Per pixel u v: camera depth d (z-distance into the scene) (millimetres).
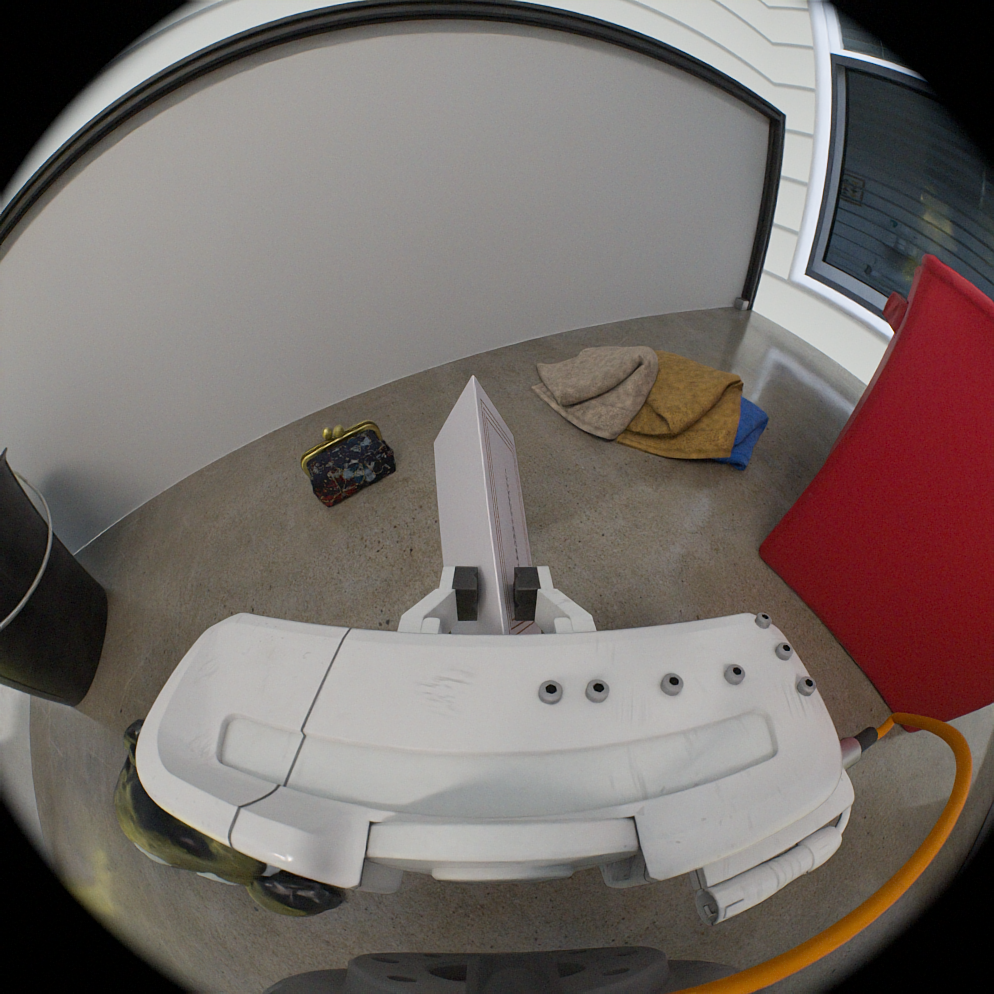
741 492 316
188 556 308
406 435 405
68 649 154
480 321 486
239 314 312
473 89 220
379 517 328
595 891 121
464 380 474
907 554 126
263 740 57
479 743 65
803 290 598
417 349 475
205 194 184
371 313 404
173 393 319
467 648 90
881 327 430
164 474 378
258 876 92
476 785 57
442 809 51
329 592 278
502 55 186
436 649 89
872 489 144
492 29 148
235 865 84
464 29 142
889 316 135
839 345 575
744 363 489
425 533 313
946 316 58
